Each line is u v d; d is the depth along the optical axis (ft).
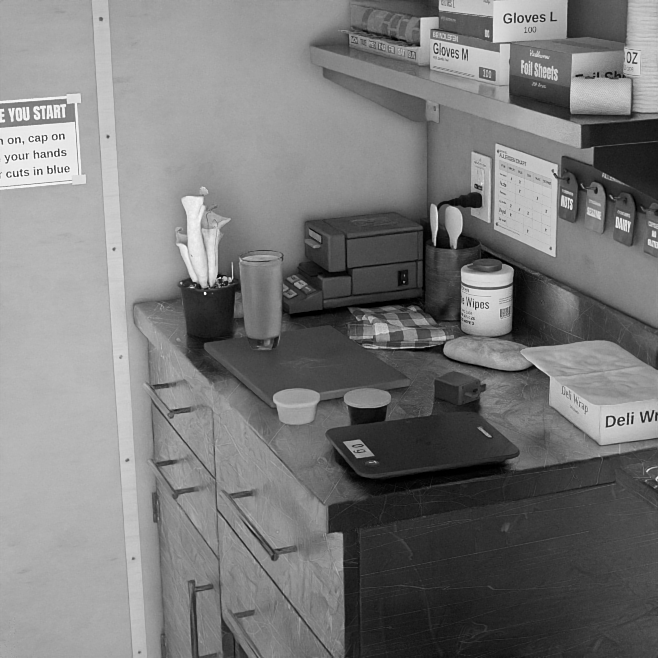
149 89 8.360
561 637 6.488
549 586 6.385
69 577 9.011
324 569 6.206
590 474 6.297
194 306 7.942
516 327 8.069
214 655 8.121
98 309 8.609
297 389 7.048
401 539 6.040
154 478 9.036
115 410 8.821
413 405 6.932
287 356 7.525
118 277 8.596
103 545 9.035
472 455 6.179
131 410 8.854
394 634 6.157
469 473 6.147
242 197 8.743
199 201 7.724
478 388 6.975
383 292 8.520
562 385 6.549
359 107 8.856
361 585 6.030
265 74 8.586
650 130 5.973
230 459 7.358
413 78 7.282
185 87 8.433
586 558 6.417
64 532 8.917
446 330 7.841
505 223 8.222
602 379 6.608
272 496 6.771
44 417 8.670
